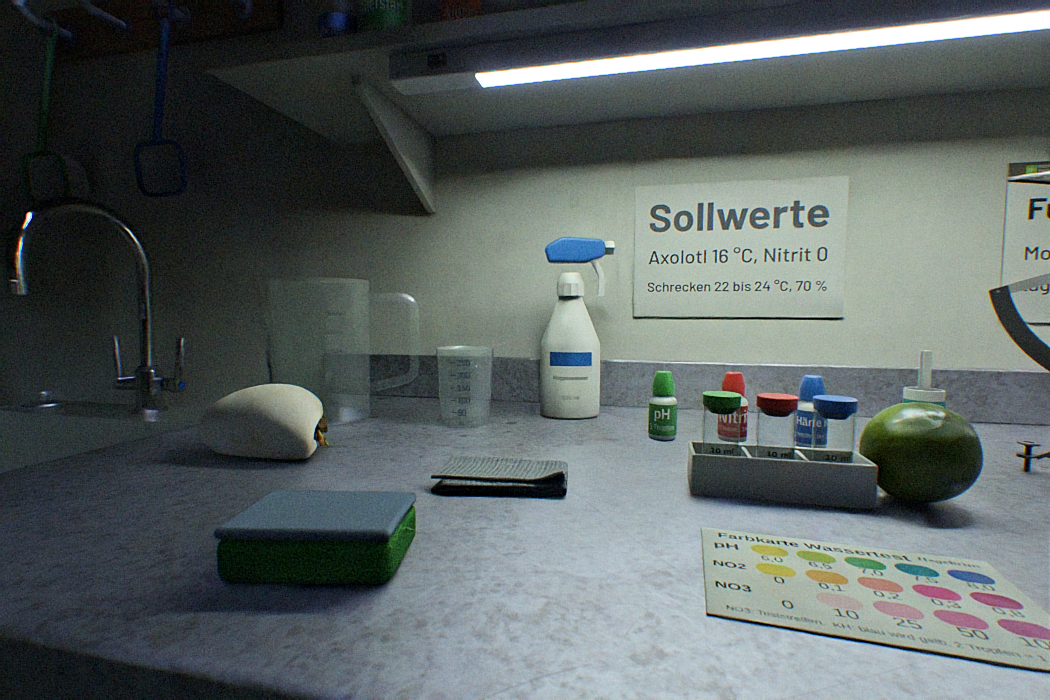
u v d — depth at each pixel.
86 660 0.211
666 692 0.186
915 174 0.669
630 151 0.752
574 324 0.667
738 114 0.714
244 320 0.929
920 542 0.310
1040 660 0.202
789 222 0.704
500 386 0.807
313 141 0.873
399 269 0.850
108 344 1.007
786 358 0.720
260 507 0.284
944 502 0.377
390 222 0.849
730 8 0.473
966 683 0.191
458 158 0.814
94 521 0.337
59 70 0.994
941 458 0.342
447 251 0.829
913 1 0.441
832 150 0.690
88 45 0.948
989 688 0.189
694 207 0.732
